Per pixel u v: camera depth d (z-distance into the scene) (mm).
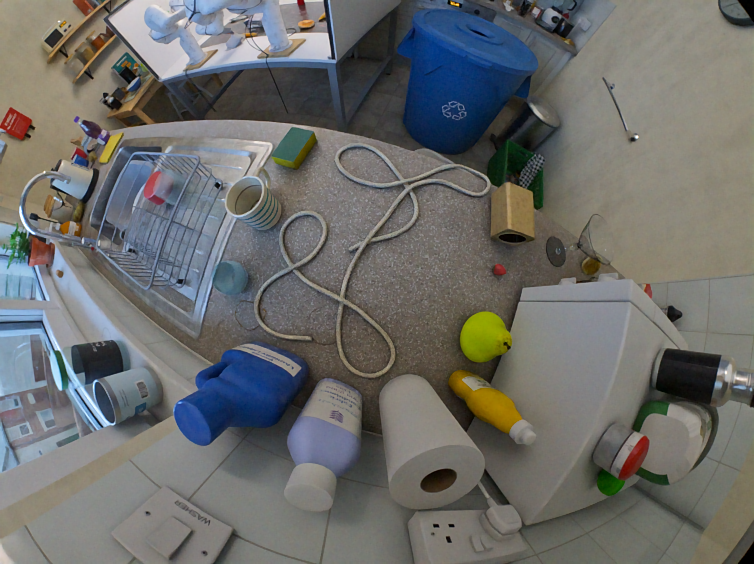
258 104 1431
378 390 398
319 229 420
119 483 67
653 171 287
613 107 410
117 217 527
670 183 221
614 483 85
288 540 113
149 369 249
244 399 214
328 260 416
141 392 205
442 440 181
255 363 291
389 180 426
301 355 404
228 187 434
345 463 195
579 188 742
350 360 403
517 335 359
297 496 136
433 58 655
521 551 85
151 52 475
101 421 149
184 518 80
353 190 425
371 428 392
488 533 124
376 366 401
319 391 330
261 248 419
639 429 108
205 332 408
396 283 412
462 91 767
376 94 1420
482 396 273
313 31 659
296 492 137
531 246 415
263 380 254
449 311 407
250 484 171
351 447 216
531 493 150
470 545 110
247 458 212
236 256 418
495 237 407
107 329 260
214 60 662
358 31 605
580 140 707
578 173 747
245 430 266
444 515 163
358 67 1453
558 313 268
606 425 127
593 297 203
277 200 404
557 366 231
